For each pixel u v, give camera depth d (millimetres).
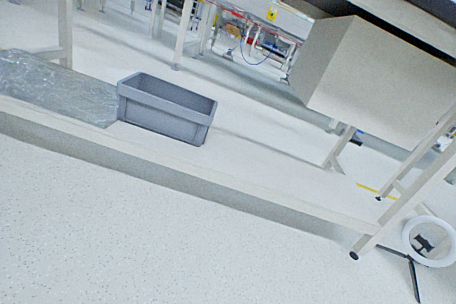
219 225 818
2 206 587
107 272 557
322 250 921
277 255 809
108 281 542
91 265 556
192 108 907
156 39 3025
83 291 508
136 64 1895
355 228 856
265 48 10667
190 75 2252
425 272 1072
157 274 598
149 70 1899
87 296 503
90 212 667
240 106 2060
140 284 564
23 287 474
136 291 548
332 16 1014
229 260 717
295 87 967
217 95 2062
